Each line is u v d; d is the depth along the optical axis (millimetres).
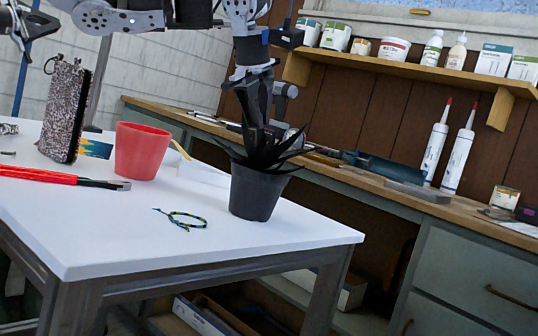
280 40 642
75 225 539
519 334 902
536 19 1457
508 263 922
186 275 588
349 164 1524
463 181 1536
